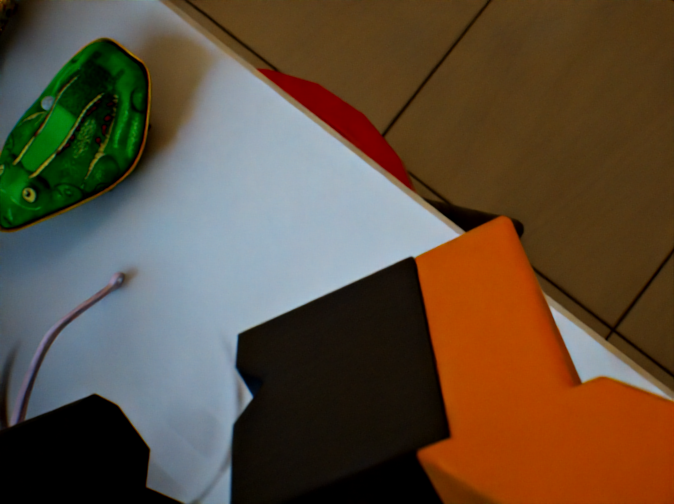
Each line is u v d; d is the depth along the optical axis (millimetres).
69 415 57
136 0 603
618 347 1270
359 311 55
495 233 56
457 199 1321
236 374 561
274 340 56
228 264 571
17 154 551
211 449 556
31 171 547
